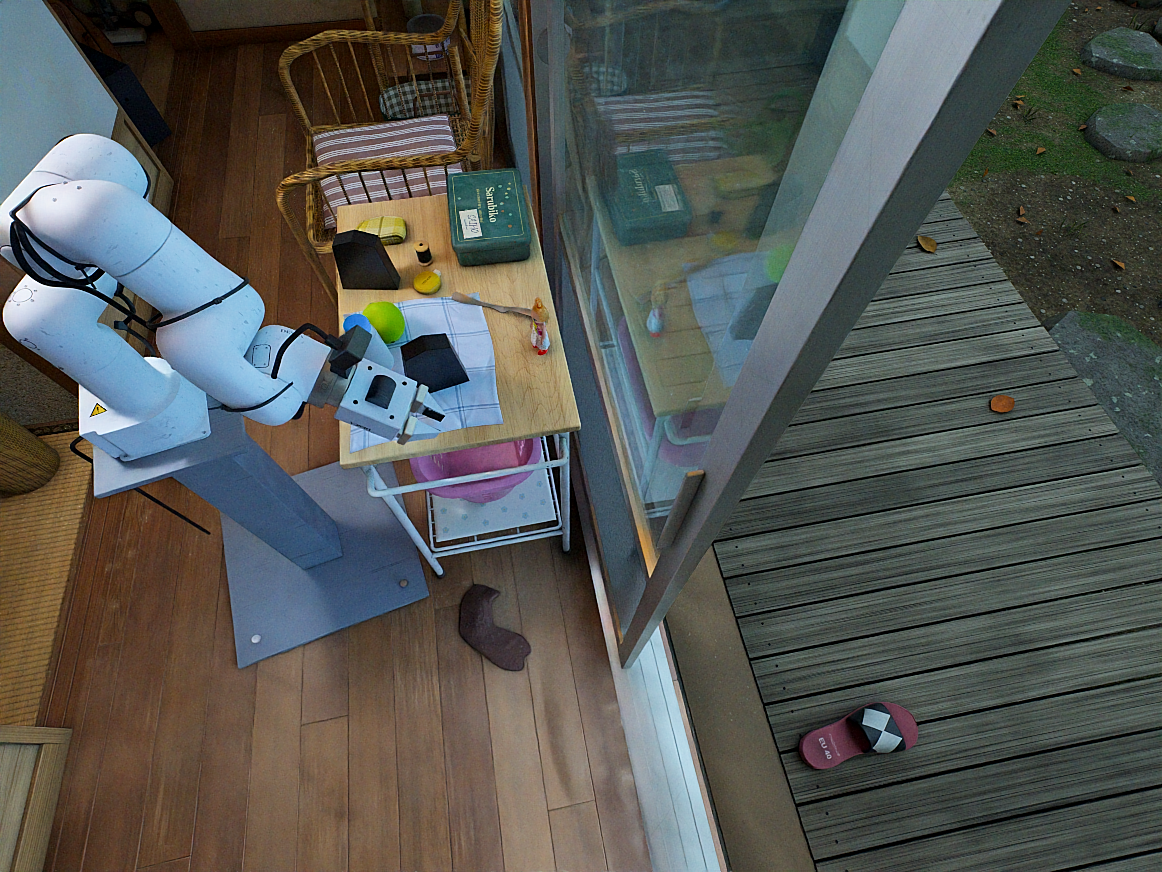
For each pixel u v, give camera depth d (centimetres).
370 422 78.4
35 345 74.7
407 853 126.8
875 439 174.3
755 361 38.0
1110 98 308.0
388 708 139.8
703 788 132.6
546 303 107.7
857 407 179.4
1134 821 130.8
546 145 125.0
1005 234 263.1
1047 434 175.4
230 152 232.3
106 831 128.7
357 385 78.3
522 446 145.0
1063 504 165.1
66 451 170.9
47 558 156.3
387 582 152.4
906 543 159.8
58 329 74.6
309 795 131.6
